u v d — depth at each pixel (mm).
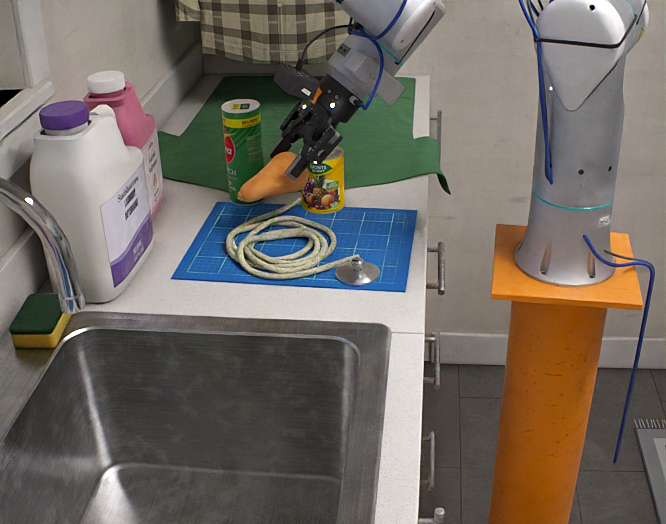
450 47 2151
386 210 1501
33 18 1242
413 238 1416
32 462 1065
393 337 1171
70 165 1146
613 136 1161
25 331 1139
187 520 1211
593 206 1205
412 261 1350
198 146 1777
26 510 1041
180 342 1200
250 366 1207
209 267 1341
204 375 1222
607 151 1168
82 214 1177
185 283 1305
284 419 1244
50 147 1145
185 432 1275
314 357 1189
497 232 1404
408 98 2015
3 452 991
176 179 1638
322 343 1177
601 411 2406
